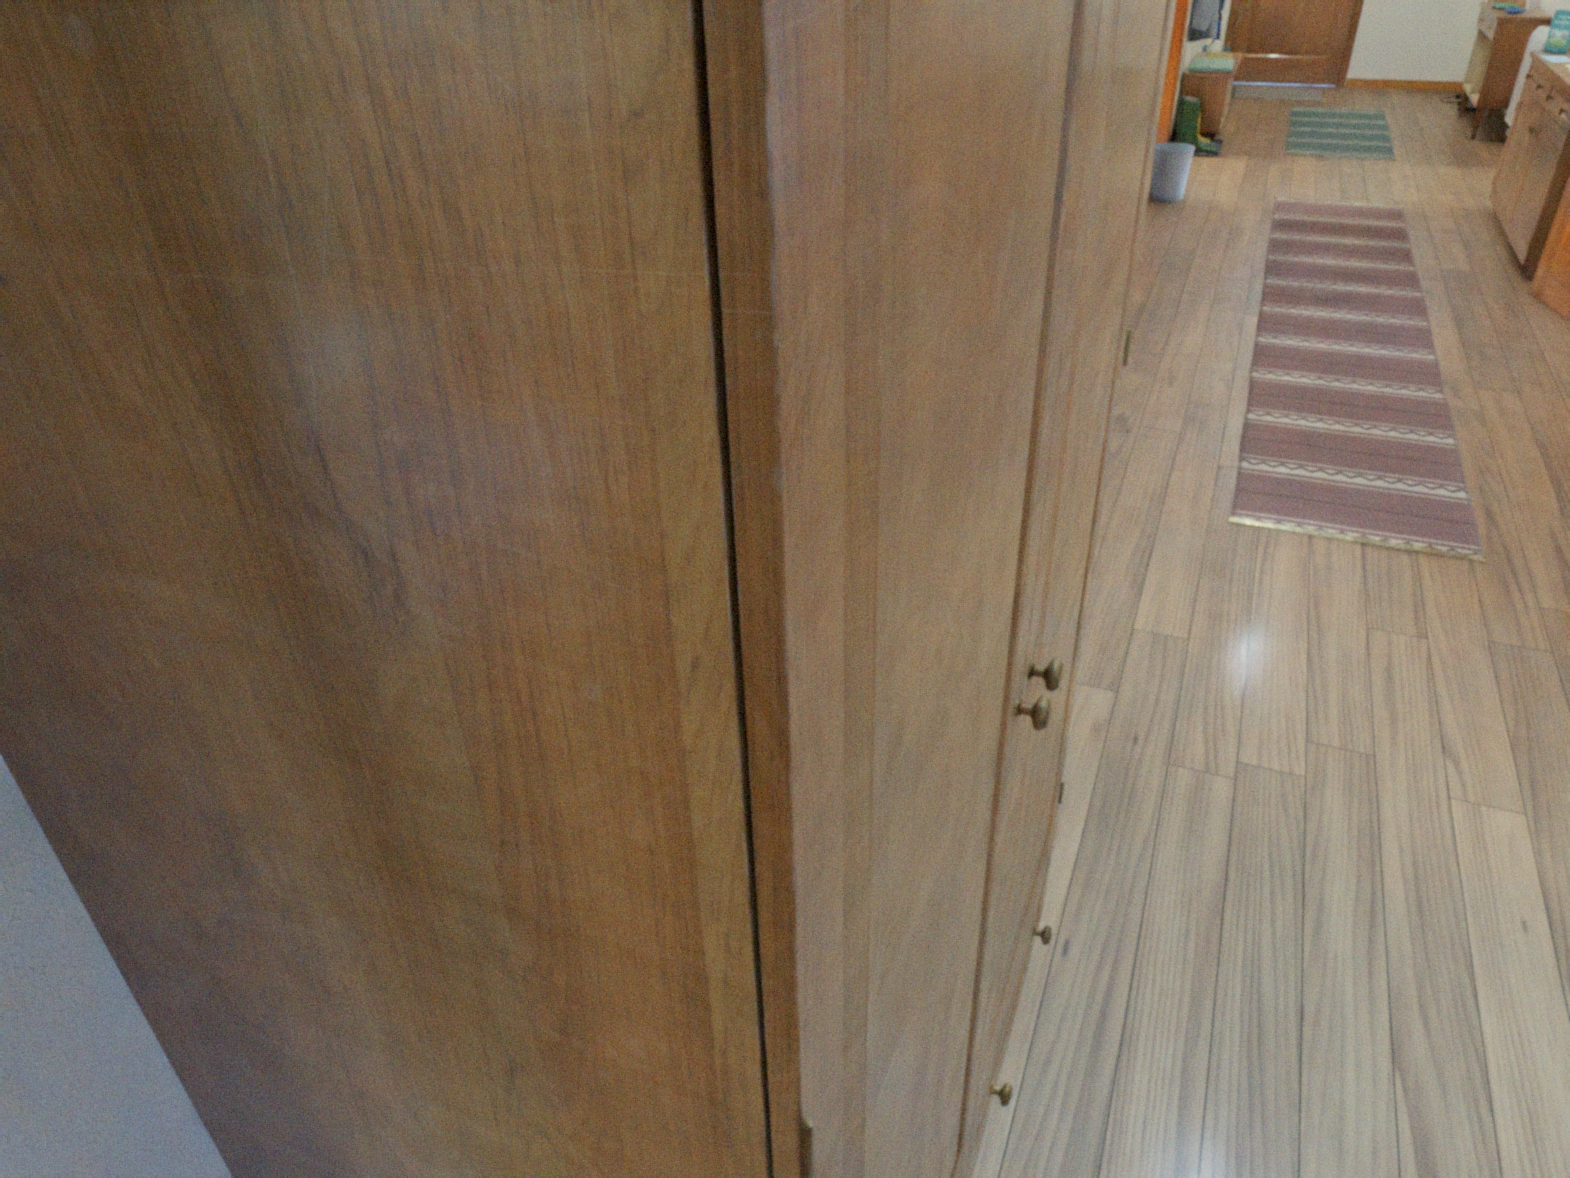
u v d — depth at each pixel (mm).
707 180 305
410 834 533
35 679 596
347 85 329
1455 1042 1899
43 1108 752
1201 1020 1947
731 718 407
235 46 337
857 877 569
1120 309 1303
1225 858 2263
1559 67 5390
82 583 528
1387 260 5582
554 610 413
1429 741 2546
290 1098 773
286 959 658
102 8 349
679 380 338
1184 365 4493
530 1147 665
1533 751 2509
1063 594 1297
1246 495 3547
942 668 666
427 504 409
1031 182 644
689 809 443
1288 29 9837
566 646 421
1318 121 8596
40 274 425
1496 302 5032
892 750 577
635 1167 625
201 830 614
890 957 682
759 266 310
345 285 370
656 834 460
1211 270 5532
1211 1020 1947
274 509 445
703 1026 522
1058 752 1696
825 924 506
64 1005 753
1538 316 4867
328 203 354
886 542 486
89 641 554
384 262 358
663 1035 540
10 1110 729
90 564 517
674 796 442
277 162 354
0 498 517
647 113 298
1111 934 2109
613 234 321
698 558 373
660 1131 592
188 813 609
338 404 400
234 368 411
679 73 289
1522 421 3970
